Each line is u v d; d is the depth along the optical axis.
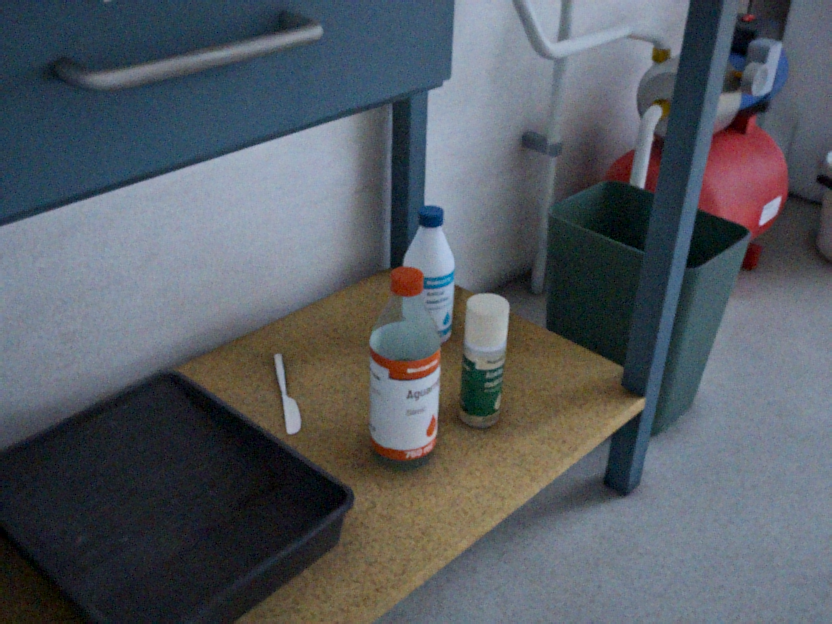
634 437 1.283
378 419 1.075
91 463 1.035
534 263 1.789
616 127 1.928
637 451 1.301
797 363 1.640
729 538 1.275
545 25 1.614
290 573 0.949
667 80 1.593
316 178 1.356
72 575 0.920
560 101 1.612
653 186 1.650
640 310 1.194
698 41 1.004
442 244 1.267
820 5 2.028
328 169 1.366
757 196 1.733
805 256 1.983
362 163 1.414
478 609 1.160
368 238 1.492
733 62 1.660
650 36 1.576
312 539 0.949
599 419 1.201
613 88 1.859
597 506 1.321
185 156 0.543
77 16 0.464
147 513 0.992
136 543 0.961
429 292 1.281
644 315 1.192
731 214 1.671
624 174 1.693
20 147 0.468
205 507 1.014
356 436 1.159
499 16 1.514
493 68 1.555
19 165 0.472
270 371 1.270
